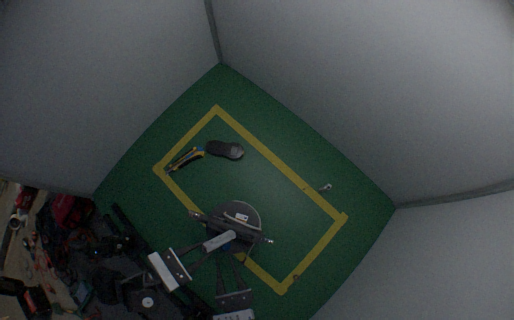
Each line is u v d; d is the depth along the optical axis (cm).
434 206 61.2
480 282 21.7
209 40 92.8
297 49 64.4
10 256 149.7
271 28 63.9
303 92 82.9
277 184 94.5
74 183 76.9
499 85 19.4
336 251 86.0
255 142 99.7
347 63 53.7
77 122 61.5
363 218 89.5
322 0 41.4
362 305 57.7
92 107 64.2
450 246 40.5
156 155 98.8
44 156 53.6
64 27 34.1
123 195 93.7
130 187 94.7
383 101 54.0
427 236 54.4
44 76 38.0
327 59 58.4
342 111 73.5
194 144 100.0
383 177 83.7
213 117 103.5
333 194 92.8
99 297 29.0
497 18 11.2
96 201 92.7
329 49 54.4
